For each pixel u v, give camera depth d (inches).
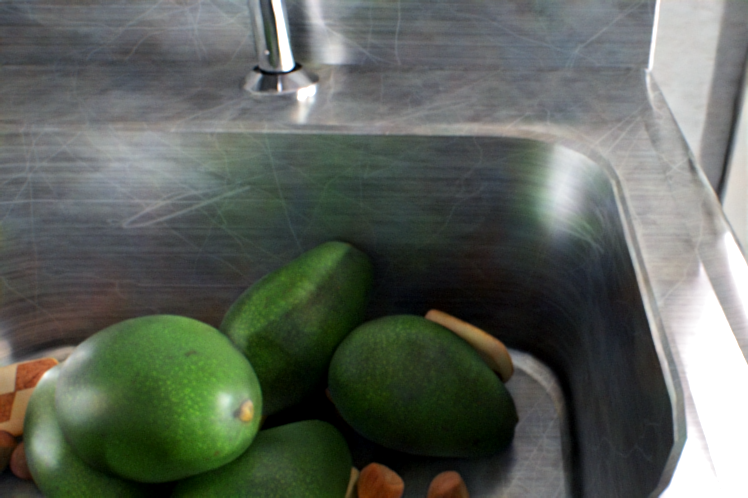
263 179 13.34
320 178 13.36
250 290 12.61
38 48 15.34
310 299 12.41
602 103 14.21
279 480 9.30
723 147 17.65
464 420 11.85
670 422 7.32
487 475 12.43
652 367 8.24
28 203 13.40
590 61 15.82
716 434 6.88
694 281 9.04
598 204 12.23
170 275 14.19
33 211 13.48
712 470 6.52
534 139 13.00
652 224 10.23
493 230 13.94
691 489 6.34
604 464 10.39
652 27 15.47
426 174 13.38
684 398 7.29
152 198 13.45
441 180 13.44
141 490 10.37
